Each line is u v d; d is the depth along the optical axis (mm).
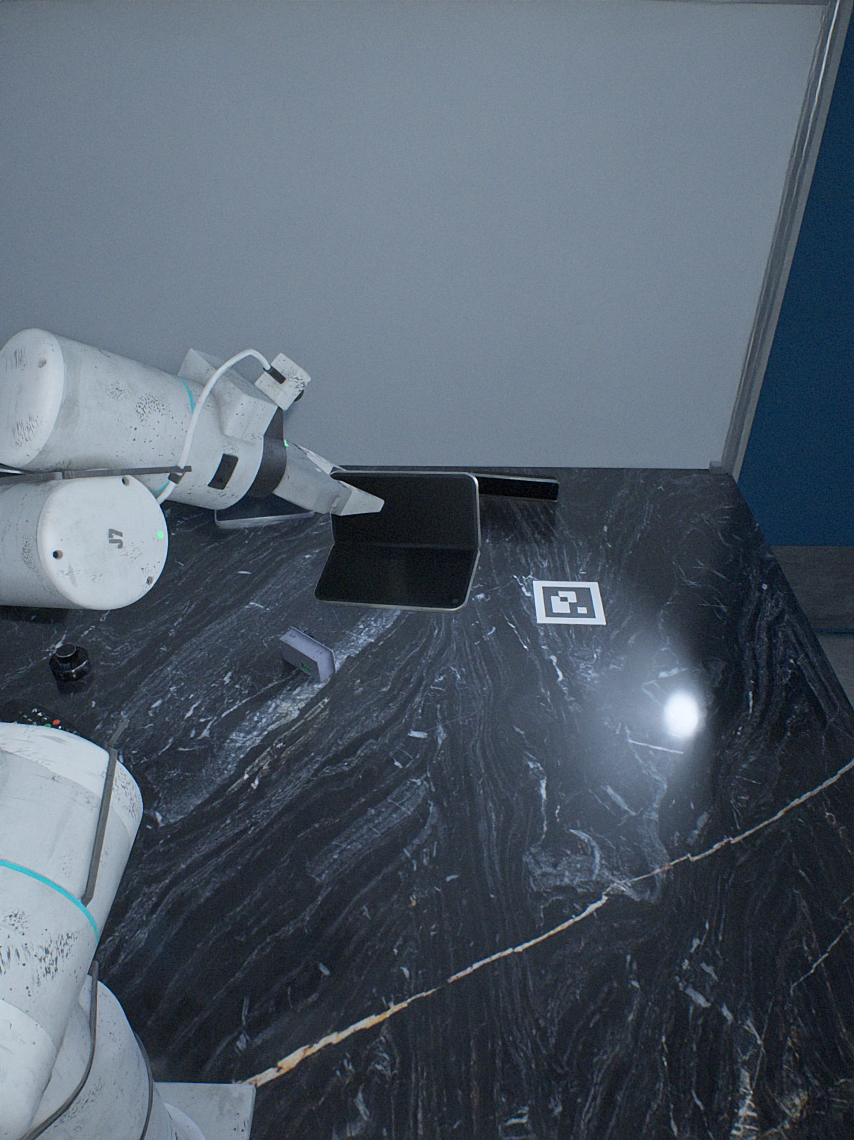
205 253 1381
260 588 1322
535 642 1228
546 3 1171
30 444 582
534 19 1183
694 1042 791
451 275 1399
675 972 845
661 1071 771
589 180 1309
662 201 1326
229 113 1258
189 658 1198
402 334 1460
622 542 1421
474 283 1407
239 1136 715
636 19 1181
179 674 1173
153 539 639
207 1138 714
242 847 958
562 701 1137
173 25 1190
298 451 815
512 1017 810
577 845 962
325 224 1353
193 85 1236
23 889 439
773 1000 822
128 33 1196
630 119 1258
